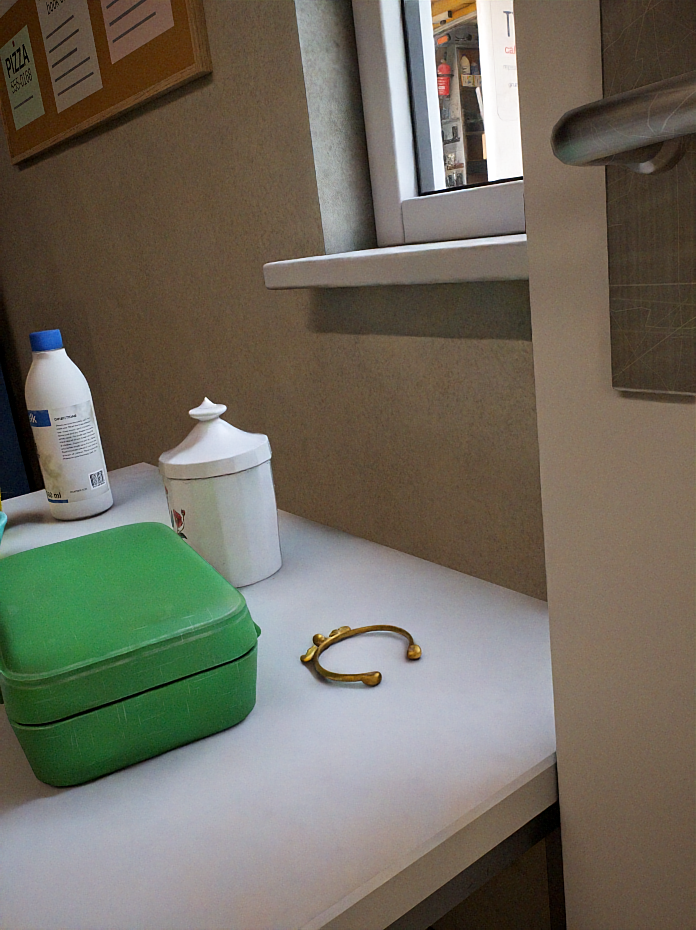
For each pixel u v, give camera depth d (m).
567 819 0.411
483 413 0.804
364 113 0.938
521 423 0.768
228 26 0.975
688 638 0.329
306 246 0.965
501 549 0.834
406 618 0.574
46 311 1.779
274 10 0.899
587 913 0.418
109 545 0.570
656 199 0.286
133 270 1.367
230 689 0.457
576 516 0.356
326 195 0.929
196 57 1.015
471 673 0.494
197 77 1.048
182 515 0.649
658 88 0.217
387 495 0.965
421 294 0.830
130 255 1.361
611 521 0.342
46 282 1.730
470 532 0.865
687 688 0.335
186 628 0.441
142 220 1.292
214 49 1.011
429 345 0.841
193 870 0.364
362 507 1.012
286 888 0.348
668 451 0.314
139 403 1.496
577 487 0.352
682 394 0.298
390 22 0.886
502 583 0.846
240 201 1.053
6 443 2.011
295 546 0.735
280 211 0.988
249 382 1.155
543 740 0.423
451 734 0.438
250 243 1.060
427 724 0.449
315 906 0.336
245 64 0.968
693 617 0.324
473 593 0.599
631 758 0.368
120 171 1.309
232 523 0.644
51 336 0.853
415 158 0.933
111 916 0.344
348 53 0.919
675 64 0.269
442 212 0.881
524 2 0.311
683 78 0.212
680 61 0.267
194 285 1.210
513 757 0.413
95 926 0.340
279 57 0.914
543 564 0.792
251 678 0.468
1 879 0.373
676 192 0.280
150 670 0.432
